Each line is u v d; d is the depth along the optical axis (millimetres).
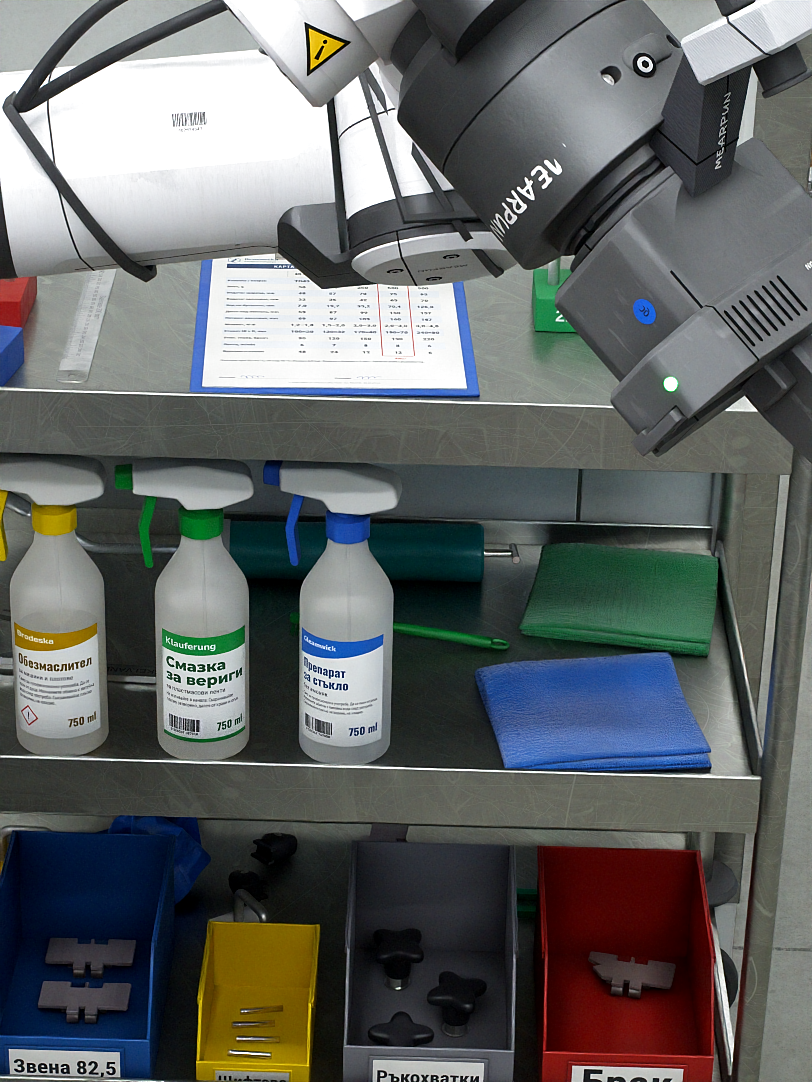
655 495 2625
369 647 2189
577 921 2546
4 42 2430
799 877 3054
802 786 3230
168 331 2220
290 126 1143
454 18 832
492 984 2515
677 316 841
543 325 2236
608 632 2442
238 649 2203
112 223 1147
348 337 2207
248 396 2044
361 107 1130
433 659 2406
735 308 839
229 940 2480
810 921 2976
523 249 873
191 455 2067
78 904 2546
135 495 2634
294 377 2130
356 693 2203
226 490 2151
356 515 2163
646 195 854
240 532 2510
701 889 2452
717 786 2195
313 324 2230
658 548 2617
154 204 1143
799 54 821
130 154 1138
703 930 2421
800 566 2111
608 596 2502
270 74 1150
